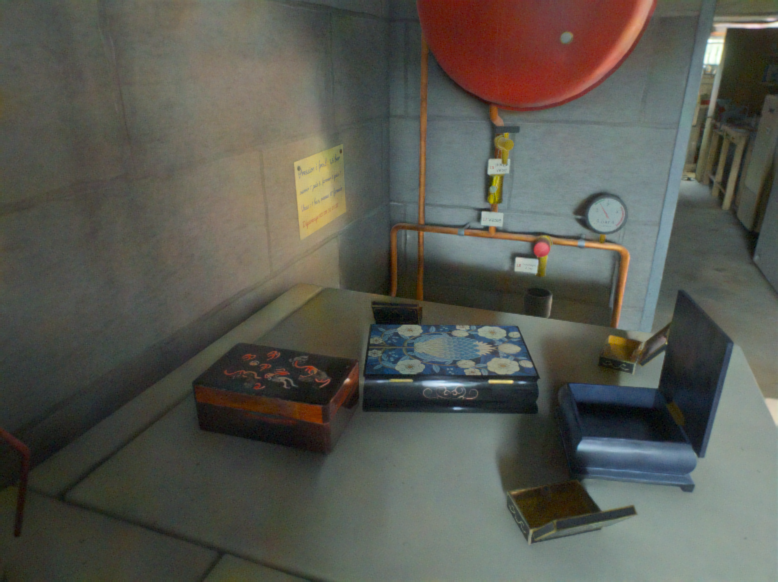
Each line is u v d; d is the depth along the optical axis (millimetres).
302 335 735
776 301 3826
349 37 1044
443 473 488
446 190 1310
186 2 639
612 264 1241
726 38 7133
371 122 1196
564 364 665
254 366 550
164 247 656
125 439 533
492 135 1230
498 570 395
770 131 4922
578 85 907
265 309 813
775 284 3938
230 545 416
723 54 7179
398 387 560
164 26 613
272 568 404
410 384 560
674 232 5391
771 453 514
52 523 435
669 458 457
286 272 935
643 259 1215
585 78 895
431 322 773
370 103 1178
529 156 1219
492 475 485
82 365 568
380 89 1220
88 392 579
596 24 835
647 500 458
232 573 392
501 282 1346
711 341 435
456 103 1232
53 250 520
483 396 562
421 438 533
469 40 894
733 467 496
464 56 918
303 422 502
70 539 421
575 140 1176
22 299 498
